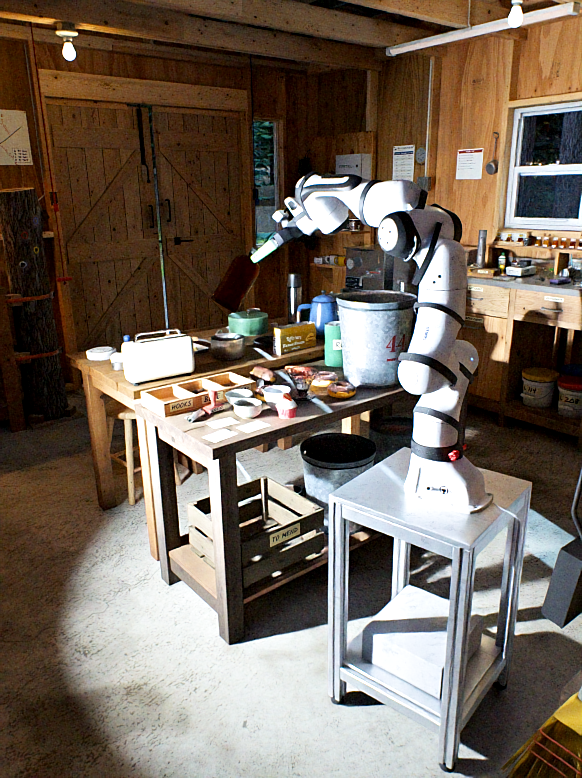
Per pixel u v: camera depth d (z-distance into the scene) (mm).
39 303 3784
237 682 1867
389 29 3947
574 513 1242
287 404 1969
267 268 5639
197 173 4993
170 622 2132
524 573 2372
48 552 2558
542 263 3997
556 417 3518
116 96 4353
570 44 3673
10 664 1952
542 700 1785
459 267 1392
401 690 1637
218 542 1921
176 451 3532
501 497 1556
